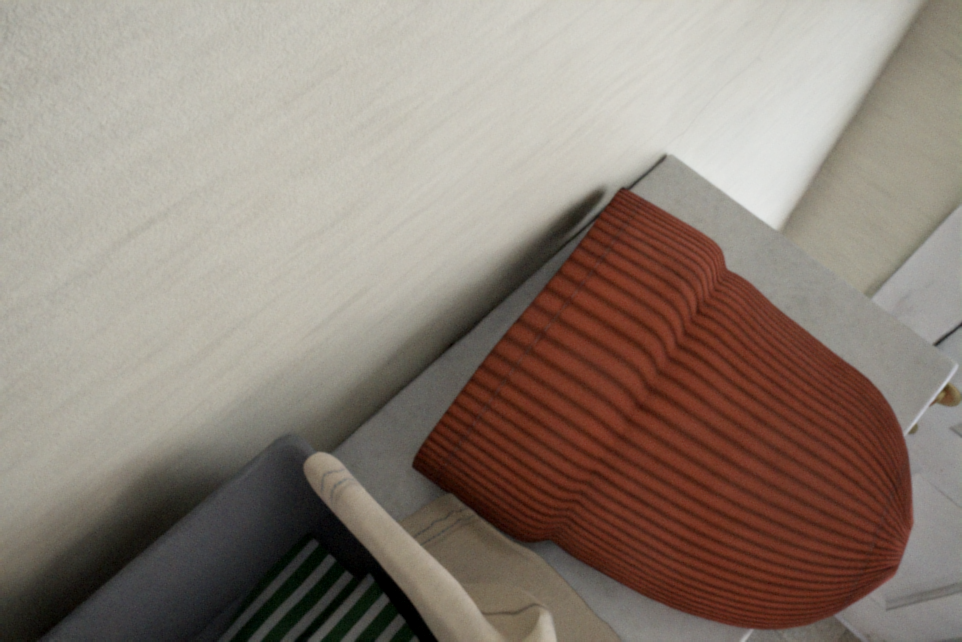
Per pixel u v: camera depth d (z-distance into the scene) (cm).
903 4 78.1
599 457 39.3
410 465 42.0
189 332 25.9
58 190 18.3
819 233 123.1
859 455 39.9
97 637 29.0
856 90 91.3
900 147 102.1
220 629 37.6
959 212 99.8
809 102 75.8
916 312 116.4
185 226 22.4
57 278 20.1
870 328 46.4
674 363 41.8
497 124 32.1
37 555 28.0
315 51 21.6
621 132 43.3
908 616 182.7
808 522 37.8
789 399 41.5
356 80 23.7
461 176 32.8
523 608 30.1
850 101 93.3
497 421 39.1
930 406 126.0
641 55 38.3
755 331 43.0
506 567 39.4
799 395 41.6
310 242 27.7
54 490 26.2
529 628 28.7
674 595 36.9
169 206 21.4
